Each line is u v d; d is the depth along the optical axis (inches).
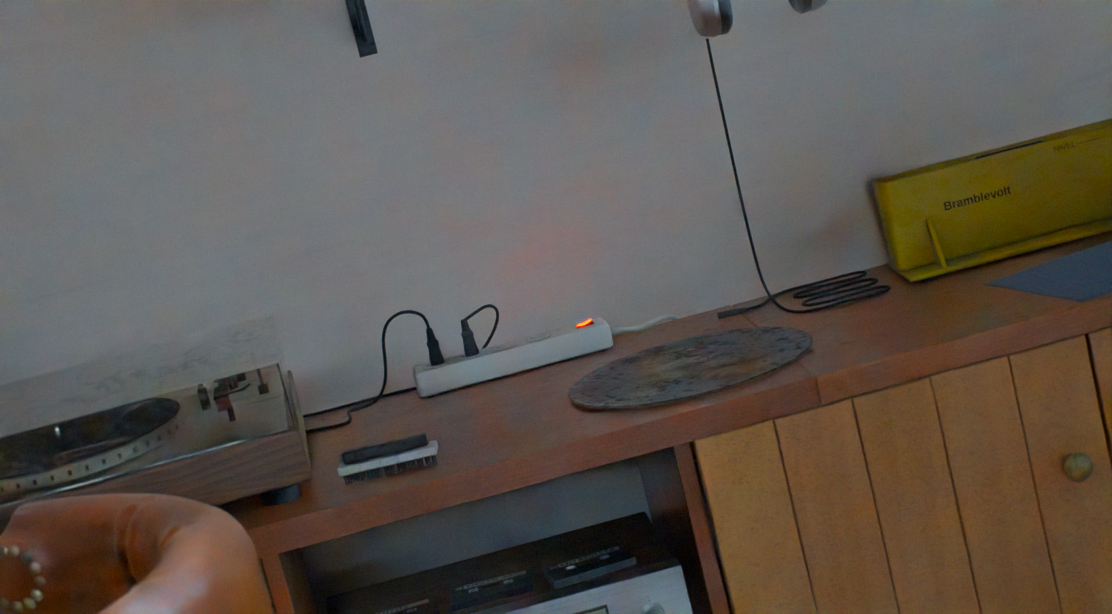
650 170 122.78
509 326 123.25
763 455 104.35
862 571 105.83
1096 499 106.64
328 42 119.61
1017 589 106.90
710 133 122.84
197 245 120.52
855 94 123.45
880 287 117.32
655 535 111.65
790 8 122.26
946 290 113.50
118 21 118.15
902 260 117.62
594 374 113.21
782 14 122.26
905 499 105.51
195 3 118.47
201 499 103.22
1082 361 105.45
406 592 112.44
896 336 107.03
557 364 118.42
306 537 101.92
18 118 118.34
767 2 122.06
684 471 104.88
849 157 123.98
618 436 102.89
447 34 120.29
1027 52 124.22
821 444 104.59
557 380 114.96
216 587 70.39
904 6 122.98
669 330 119.79
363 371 122.69
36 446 108.39
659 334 119.45
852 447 104.79
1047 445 105.92
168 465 102.82
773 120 123.14
